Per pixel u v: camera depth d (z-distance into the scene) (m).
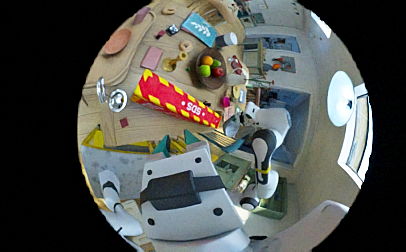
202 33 0.350
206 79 0.552
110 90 0.116
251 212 1.313
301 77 1.702
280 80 2.073
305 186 1.368
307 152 1.866
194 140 0.115
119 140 0.198
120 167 0.258
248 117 0.388
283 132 0.317
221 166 2.632
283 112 0.290
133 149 0.513
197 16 0.232
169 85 0.157
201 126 0.649
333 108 0.346
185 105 0.210
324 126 1.249
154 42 0.187
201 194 0.052
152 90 0.128
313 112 1.687
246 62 2.492
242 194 0.485
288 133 6.448
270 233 0.724
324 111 1.267
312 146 1.737
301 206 1.041
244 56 2.464
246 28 2.102
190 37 0.324
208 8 0.616
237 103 1.096
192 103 0.228
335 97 0.304
